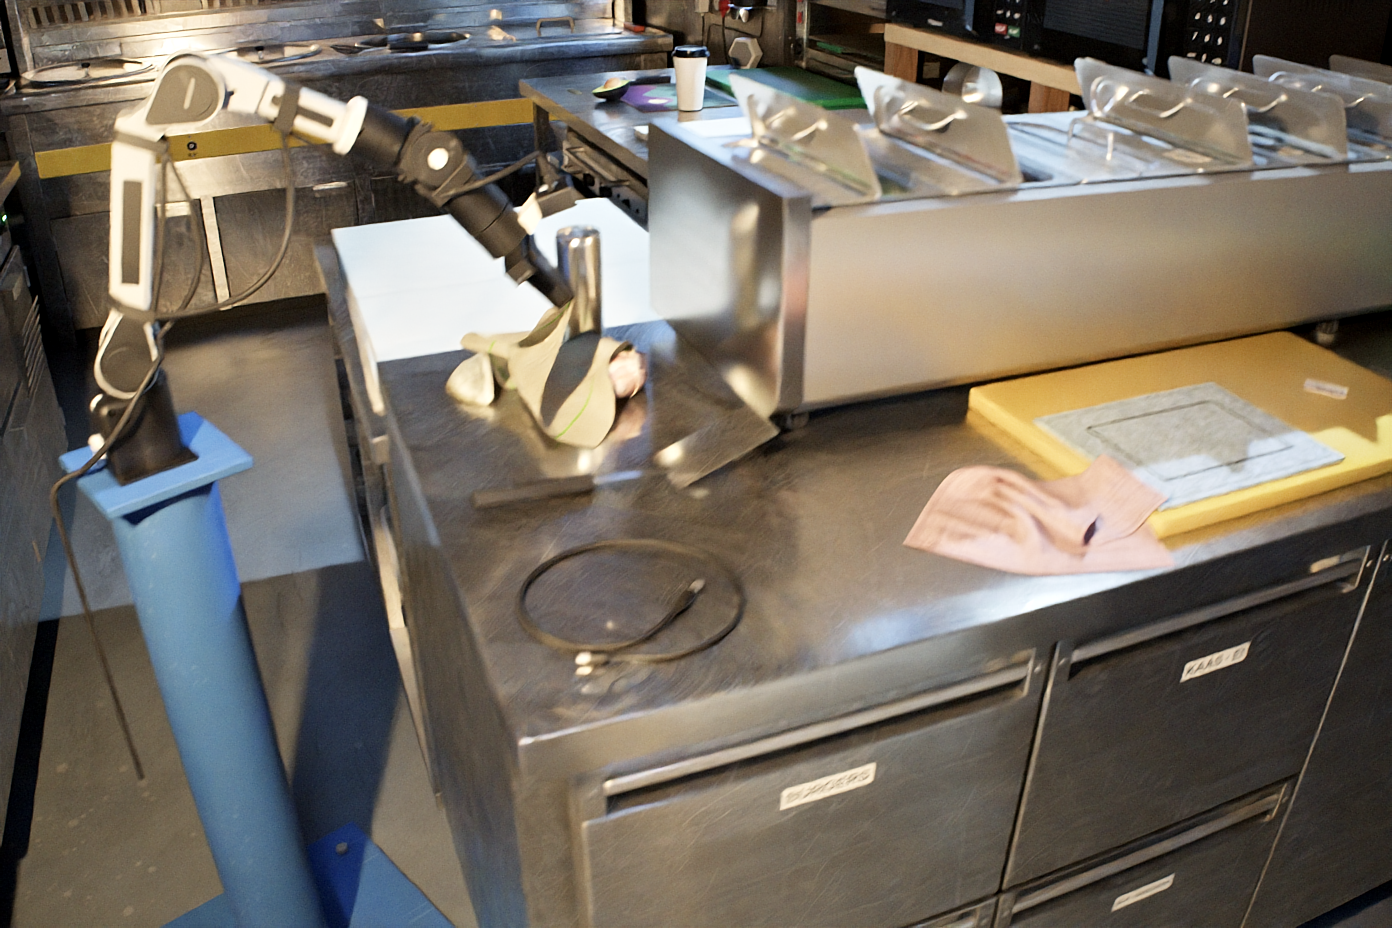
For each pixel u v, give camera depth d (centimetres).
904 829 106.6
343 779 203.6
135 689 224.6
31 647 209.8
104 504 112.1
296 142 384.2
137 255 109.1
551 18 423.5
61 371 369.1
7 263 250.5
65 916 173.1
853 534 107.3
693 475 115.7
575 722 84.2
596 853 92.8
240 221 389.1
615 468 118.7
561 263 138.5
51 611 247.9
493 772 103.5
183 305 111.1
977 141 126.6
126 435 115.3
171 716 132.8
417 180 117.0
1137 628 107.0
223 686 130.6
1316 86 158.0
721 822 96.5
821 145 124.8
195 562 122.6
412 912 175.6
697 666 90.0
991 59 240.5
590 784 89.0
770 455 121.2
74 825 190.9
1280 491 110.5
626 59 415.0
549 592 99.0
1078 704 107.9
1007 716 104.5
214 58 103.8
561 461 120.1
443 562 107.5
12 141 362.6
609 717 84.7
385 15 418.9
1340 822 143.9
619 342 148.7
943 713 102.4
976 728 103.6
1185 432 120.6
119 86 349.4
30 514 229.7
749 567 102.4
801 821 100.4
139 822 192.3
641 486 115.4
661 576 101.2
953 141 132.0
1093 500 111.1
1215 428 121.4
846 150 119.0
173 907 176.0
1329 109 136.8
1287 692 122.5
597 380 132.1
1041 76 226.2
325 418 335.5
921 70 291.5
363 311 185.7
